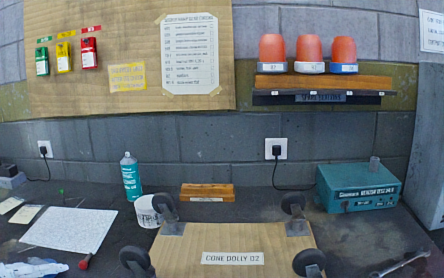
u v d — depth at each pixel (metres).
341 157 1.059
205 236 0.764
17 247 0.665
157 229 0.838
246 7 0.937
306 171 1.085
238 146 1.079
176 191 1.093
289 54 0.970
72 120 1.108
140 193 1.022
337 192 0.841
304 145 1.058
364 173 0.921
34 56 1.019
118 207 0.967
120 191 1.092
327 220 0.833
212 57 0.974
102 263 0.661
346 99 0.982
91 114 1.070
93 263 0.657
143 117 1.079
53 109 1.078
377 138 1.024
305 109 1.019
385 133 1.016
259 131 1.057
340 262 0.634
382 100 0.981
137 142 1.108
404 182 1.070
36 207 0.920
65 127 1.119
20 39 1.024
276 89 0.882
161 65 0.995
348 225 0.790
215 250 0.701
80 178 1.182
